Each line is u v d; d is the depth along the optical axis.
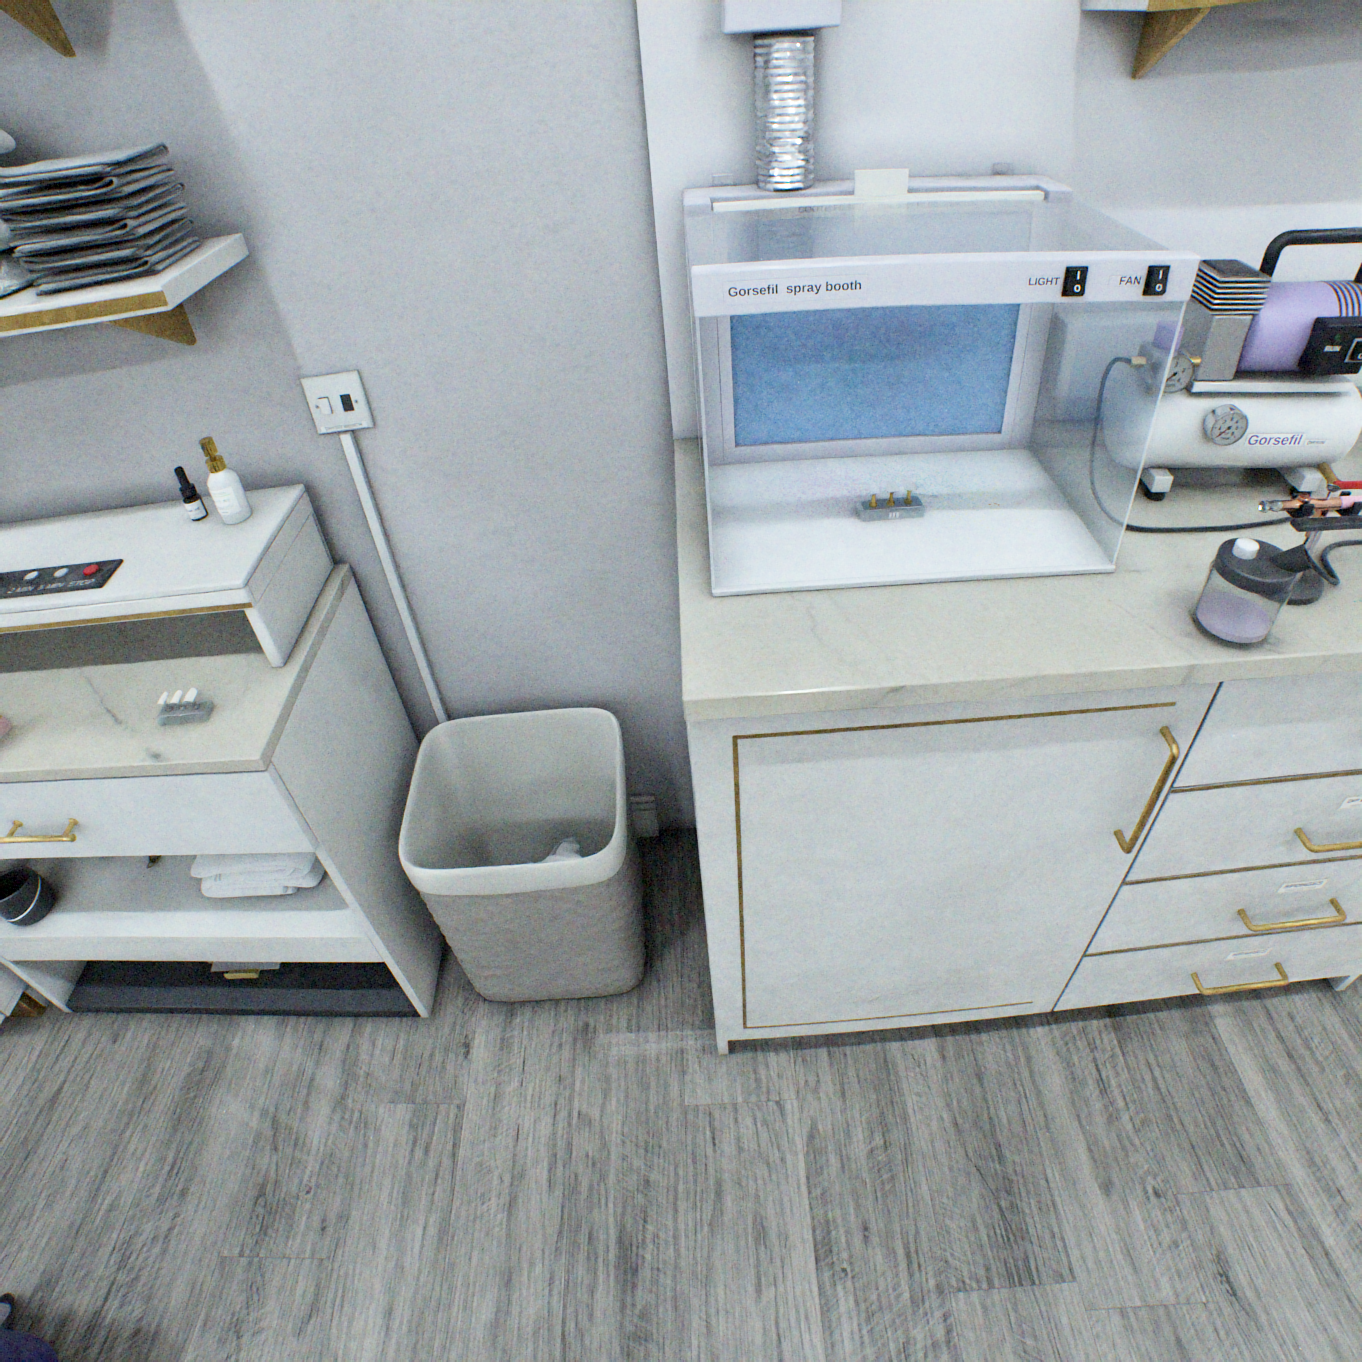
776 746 0.851
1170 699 0.820
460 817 1.548
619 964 1.419
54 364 1.066
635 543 1.304
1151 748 0.869
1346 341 0.810
